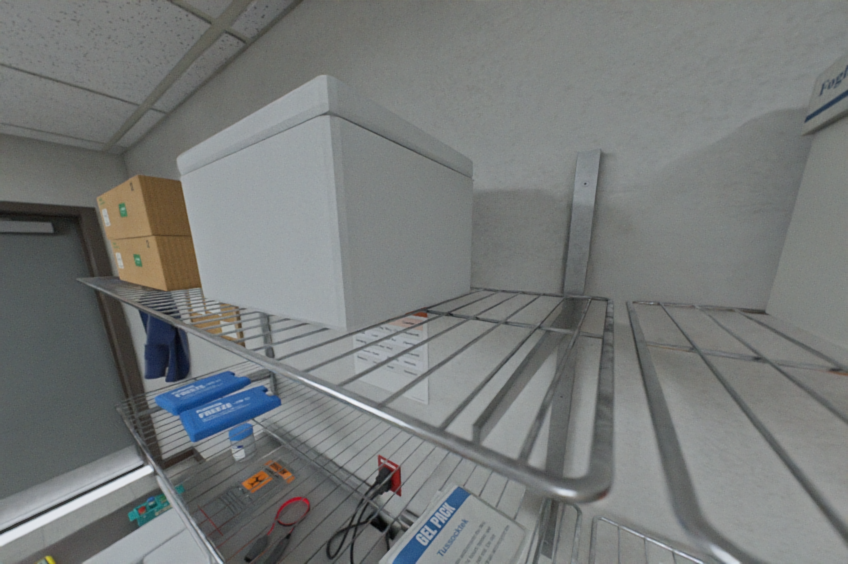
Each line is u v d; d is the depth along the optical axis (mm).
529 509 490
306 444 919
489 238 435
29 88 835
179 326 237
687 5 276
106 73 767
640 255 334
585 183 333
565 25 332
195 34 631
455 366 519
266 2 551
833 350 267
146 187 392
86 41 649
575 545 357
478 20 384
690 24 277
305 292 219
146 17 583
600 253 357
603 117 329
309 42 566
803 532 302
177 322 244
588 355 388
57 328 1435
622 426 381
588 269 368
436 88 436
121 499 1536
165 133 1075
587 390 398
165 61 720
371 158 200
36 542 1314
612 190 337
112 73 767
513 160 393
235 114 772
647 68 300
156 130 1120
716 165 286
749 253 285
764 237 277
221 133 245
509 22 363
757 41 256
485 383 131
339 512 725
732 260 292
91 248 1382
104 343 1577
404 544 329
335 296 198
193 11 577
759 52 257
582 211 342
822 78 212
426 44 431
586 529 439
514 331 442
